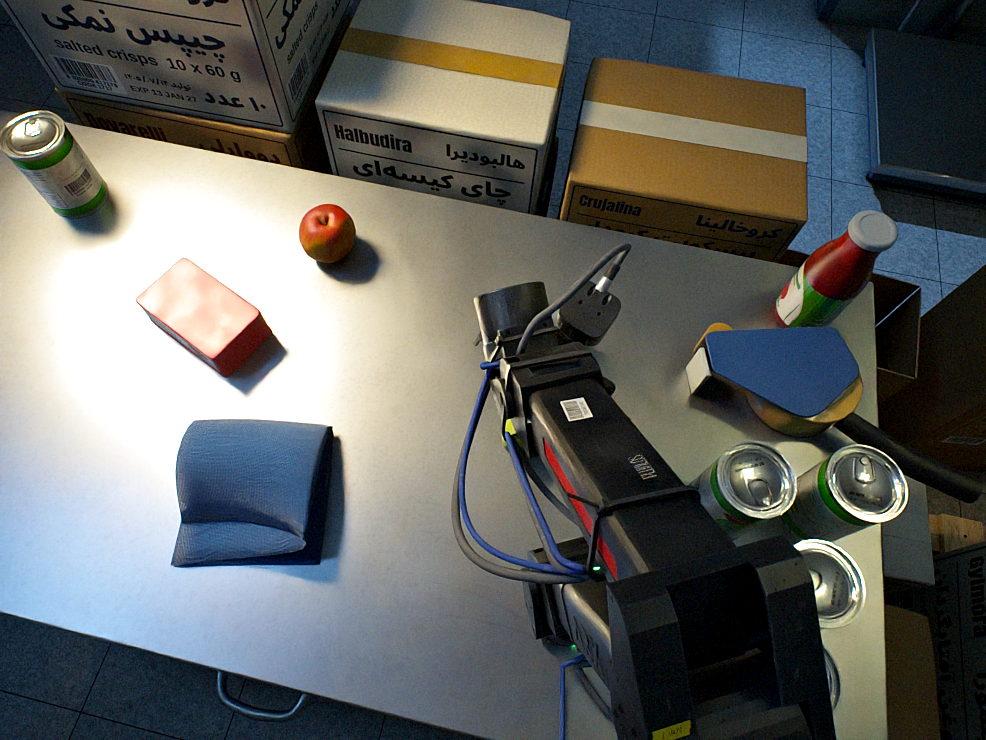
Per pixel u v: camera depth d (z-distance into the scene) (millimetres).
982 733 1045
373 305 814
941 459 1586
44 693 1375
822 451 747
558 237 866
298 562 678
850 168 2050
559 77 936
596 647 418
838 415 714
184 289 761
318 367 776
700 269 850
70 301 806
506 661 646
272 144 976
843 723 630
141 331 791
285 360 779
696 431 754
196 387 762
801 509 670
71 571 671
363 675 637
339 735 1357
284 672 637
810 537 687
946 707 1135
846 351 743
